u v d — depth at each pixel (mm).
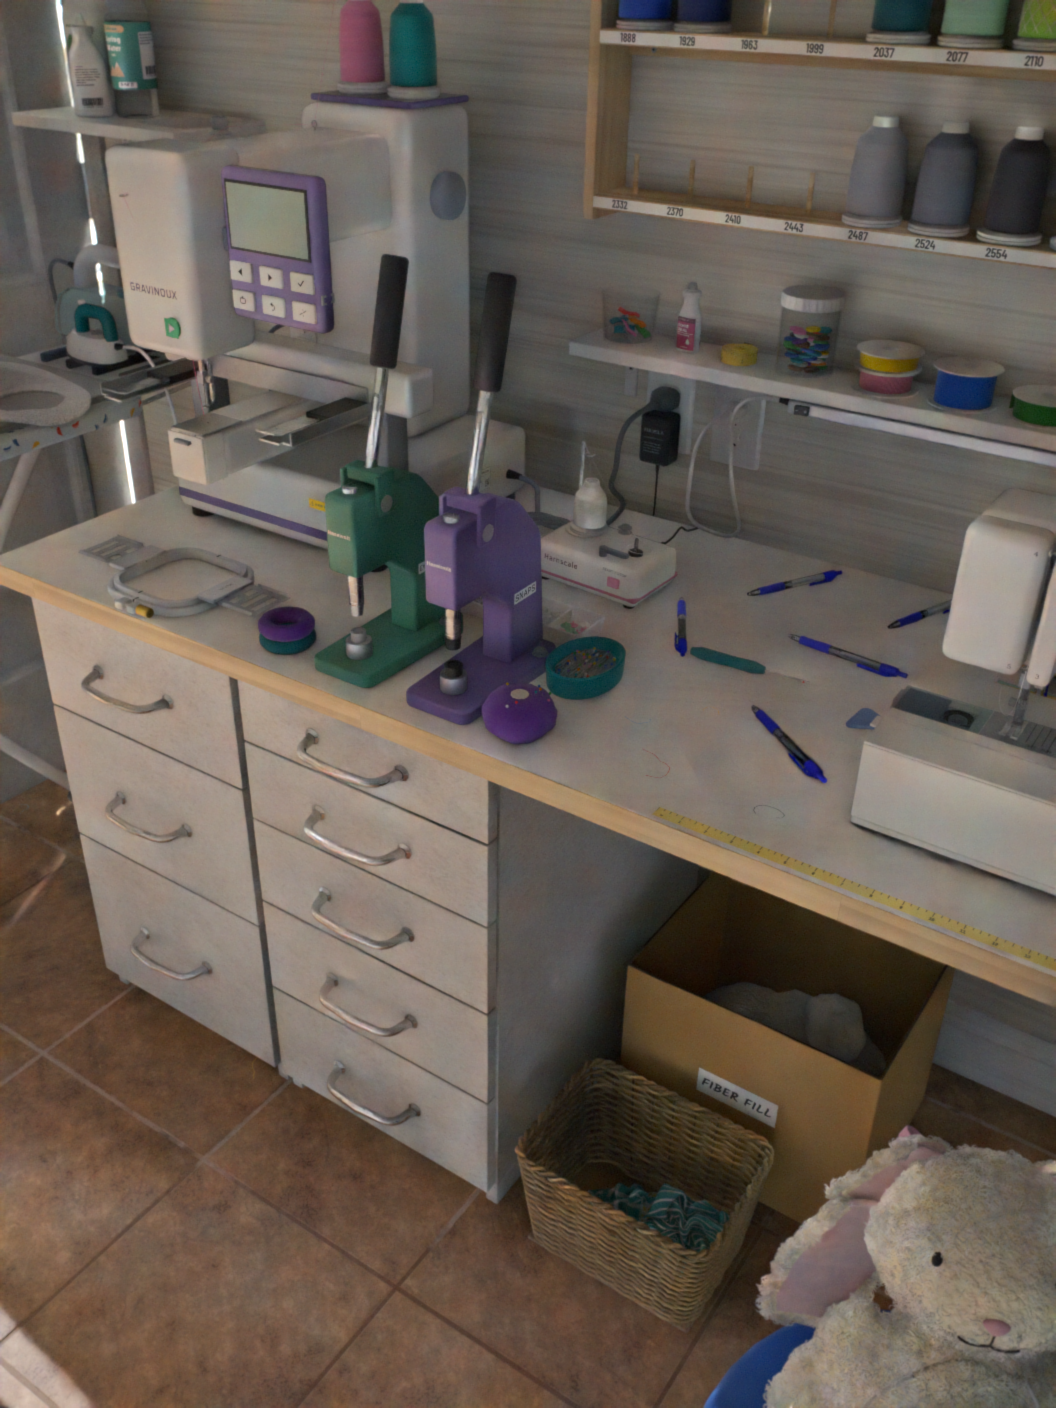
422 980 1521
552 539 1533
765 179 1499
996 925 1022
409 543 1344
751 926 1883
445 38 1658
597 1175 1706
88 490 2346
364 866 1491
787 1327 999
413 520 1338
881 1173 850
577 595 1527
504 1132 1618
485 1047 1505
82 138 2094
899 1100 1635
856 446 1574
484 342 1168
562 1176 1666
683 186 1559
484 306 1163
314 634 1407
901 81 1372
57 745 2474
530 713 1217
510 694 1238
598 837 1587
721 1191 1623
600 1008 1771
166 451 2325
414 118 1504
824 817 1146
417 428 1686
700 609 1500
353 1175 1707
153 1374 1467
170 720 1592
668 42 1417
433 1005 1529
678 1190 1583
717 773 1204
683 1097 1614
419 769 1362
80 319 1928
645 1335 1516
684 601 1498
